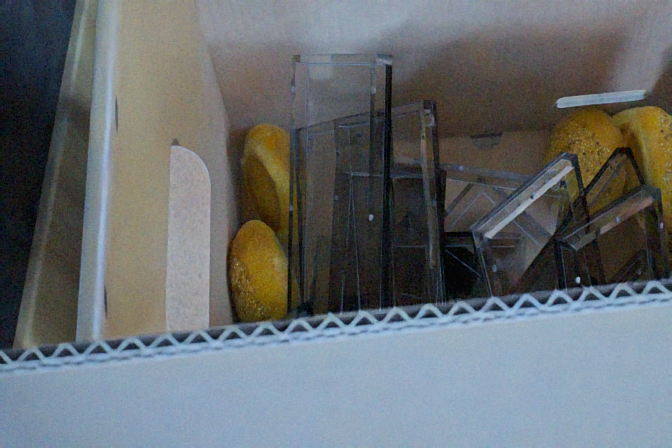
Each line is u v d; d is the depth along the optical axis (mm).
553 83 740
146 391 210
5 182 547
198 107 581
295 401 220
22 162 563
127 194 418
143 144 449
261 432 229
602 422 244
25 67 570
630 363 223
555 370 222
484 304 207
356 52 685
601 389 231
